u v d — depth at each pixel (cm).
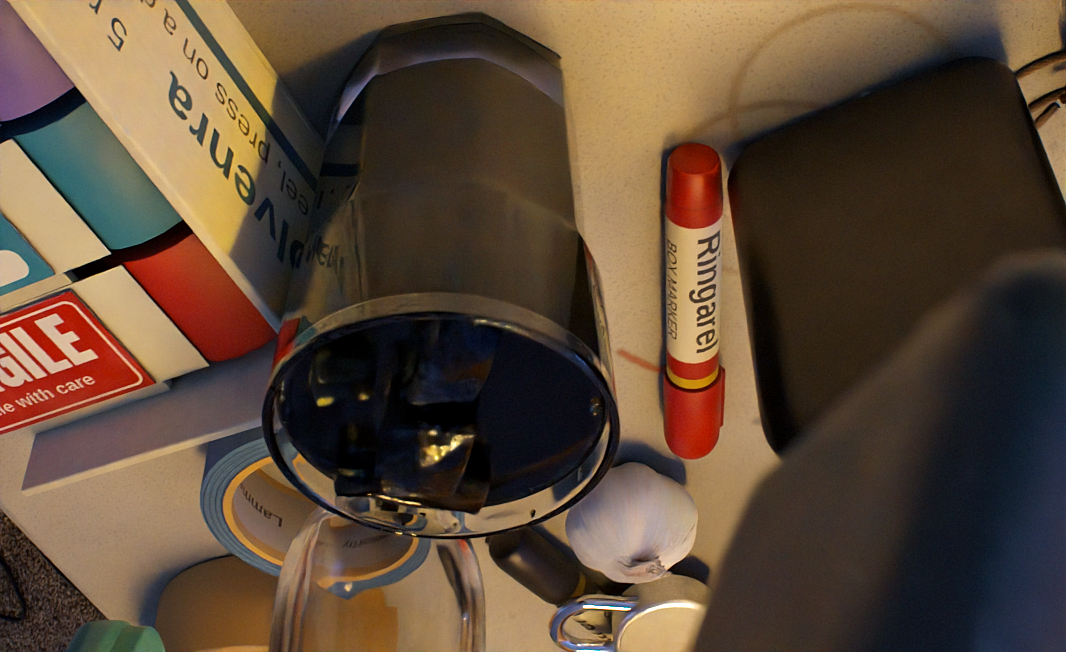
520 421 36.9
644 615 60.7
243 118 40.6
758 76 44.0
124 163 38.3
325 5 41.9
